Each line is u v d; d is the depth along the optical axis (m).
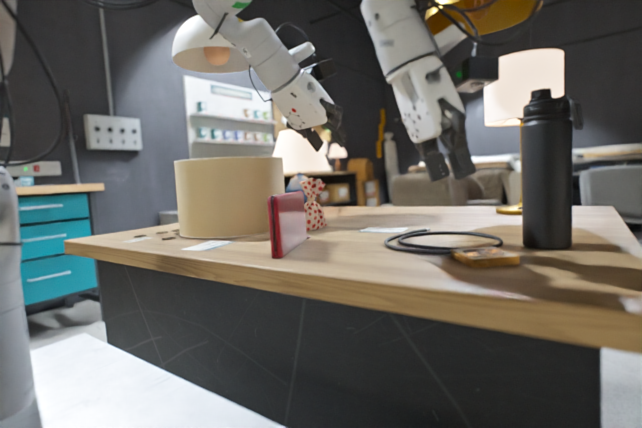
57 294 2.187
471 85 0.533
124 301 1.016
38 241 2.110
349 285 0.509
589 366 0.407
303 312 0.641
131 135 3.132
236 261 0.654
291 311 0.657
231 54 1.331
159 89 3.414
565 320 0.364
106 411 0.476
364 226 1.002
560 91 0.981
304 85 0.686
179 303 0.860
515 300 0.389
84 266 2.306
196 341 0.836
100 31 2.992
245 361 0.745
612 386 1.403
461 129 0.470
